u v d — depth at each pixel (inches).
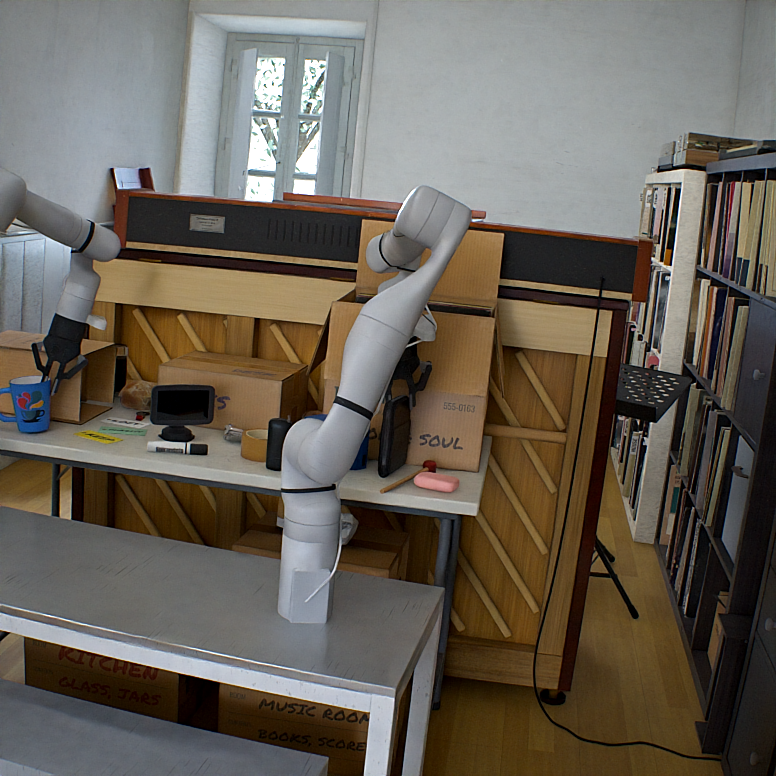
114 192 207.55
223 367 96.53
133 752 75.23
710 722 100.11
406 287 66.88
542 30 223.96
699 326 151.29
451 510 80.84
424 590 75.72
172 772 73.26
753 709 90.62
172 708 95.78
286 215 102.38
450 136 231.15
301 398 100.21
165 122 230.55
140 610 67.33
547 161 229.16
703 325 145.84
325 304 104.30
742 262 118.50
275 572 76.42
